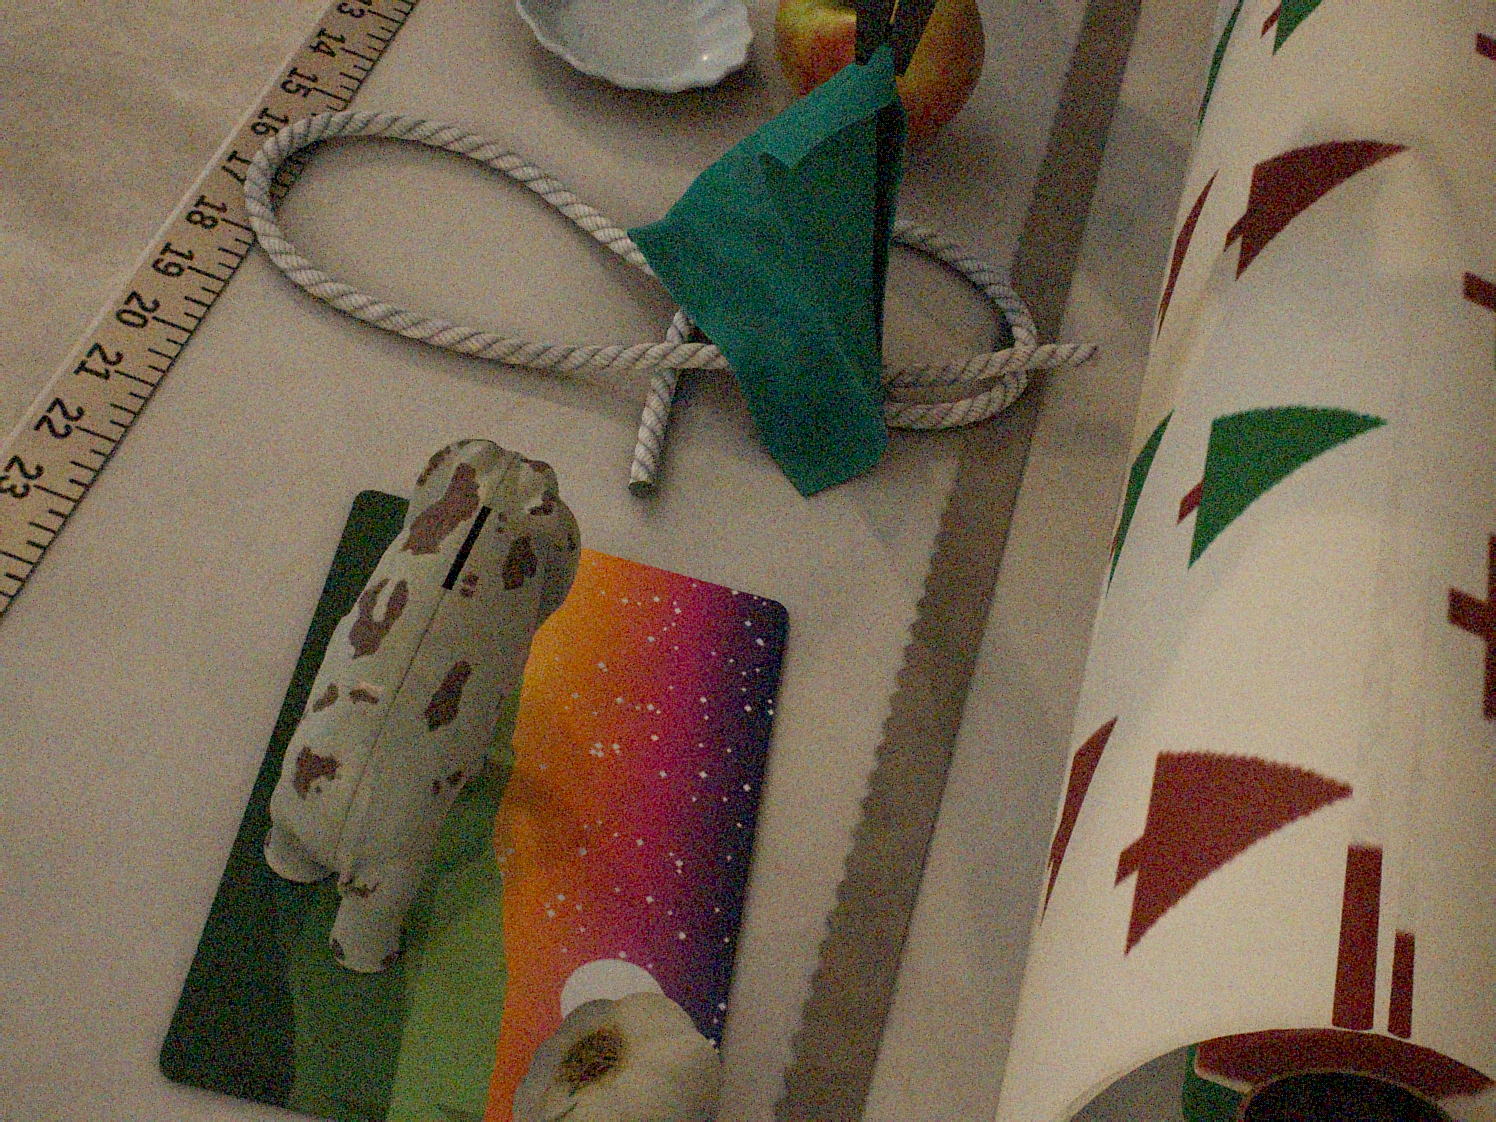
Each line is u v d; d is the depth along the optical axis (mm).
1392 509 522
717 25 849
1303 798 467
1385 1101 443
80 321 1873
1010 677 688
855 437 729
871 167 671
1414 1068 424
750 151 737
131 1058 536
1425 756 470
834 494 719
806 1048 584
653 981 584
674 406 725
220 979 552
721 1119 567
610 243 756
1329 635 498
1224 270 647
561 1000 573
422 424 691
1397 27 671
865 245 683
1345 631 497
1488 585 509
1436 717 477
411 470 678
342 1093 542
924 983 609
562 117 803
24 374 1820
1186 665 525
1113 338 806
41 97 2032
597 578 667
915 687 673
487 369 713
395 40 806
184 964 555
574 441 703
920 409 742
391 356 706
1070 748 623
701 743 638
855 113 637
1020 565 720
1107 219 850
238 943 560
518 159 770
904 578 703
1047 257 823
